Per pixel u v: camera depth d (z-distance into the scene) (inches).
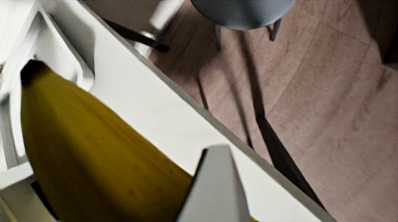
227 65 21.59
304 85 10.94
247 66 18.92
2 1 16.04
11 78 13.04
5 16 16.81
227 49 22.60
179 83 26.85
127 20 26.65
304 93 10.55
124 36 21.98
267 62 16.59
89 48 7.89
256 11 9.88
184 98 3.98
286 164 3.93
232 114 17.54
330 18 10.28
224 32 24.05
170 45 31.52
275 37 16.76
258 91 16.03
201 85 23.63
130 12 26.22
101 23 8.03
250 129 14.35
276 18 8.46
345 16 8.51
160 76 4.91
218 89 21.11
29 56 12.61
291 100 11.63
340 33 8.71
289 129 10.14
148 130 4.22
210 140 2.84
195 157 2.85
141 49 32.33
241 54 20.41
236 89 18.85
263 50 17.73
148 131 4.20
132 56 5.93
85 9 9.40
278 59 15.35
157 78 4.84
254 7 10.11
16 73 13.15
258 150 11.91
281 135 10.59
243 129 15.13
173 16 33.06
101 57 7.08
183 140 3.34
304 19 13.59
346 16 8.39
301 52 12.78
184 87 25.79
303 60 12.20
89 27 8.50
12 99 12.42
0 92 13.03
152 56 33.67
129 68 5.81
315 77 10.06
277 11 8.46
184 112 3.73
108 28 7.79
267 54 17.00
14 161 8.47
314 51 11.23
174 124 3.76
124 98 5.40
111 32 7.33
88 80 6.52
